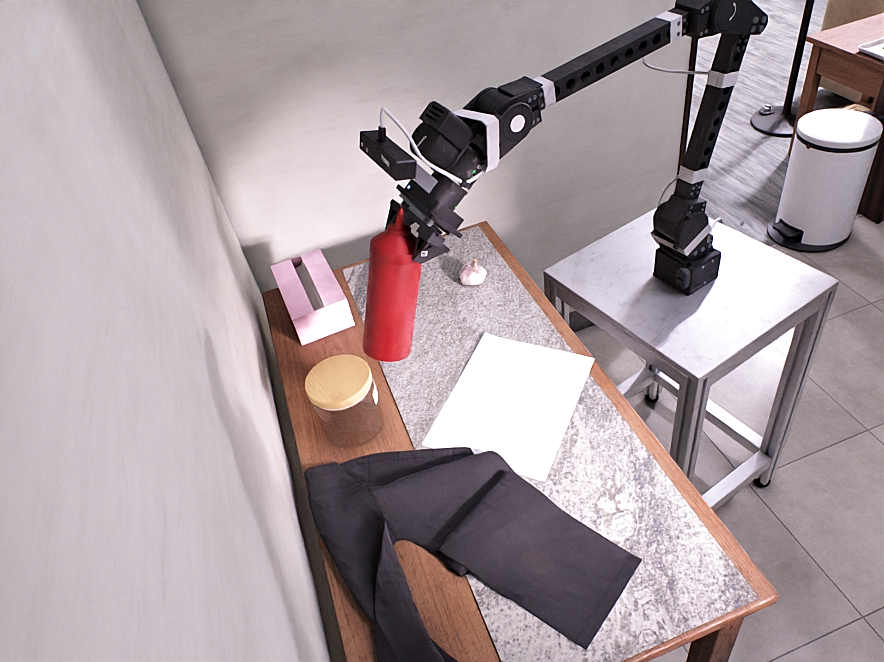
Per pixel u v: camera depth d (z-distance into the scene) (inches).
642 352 51.04
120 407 17.36
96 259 19.59
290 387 49.23
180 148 46.25
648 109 72.74
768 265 54.28
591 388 45.02
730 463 72.49
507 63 63.92
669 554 35.68
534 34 63.07
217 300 39.40
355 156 64.41
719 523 36.68
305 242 68.27
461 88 63.87
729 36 42.60
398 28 58.47
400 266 37.27
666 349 48.97
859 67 97.38
